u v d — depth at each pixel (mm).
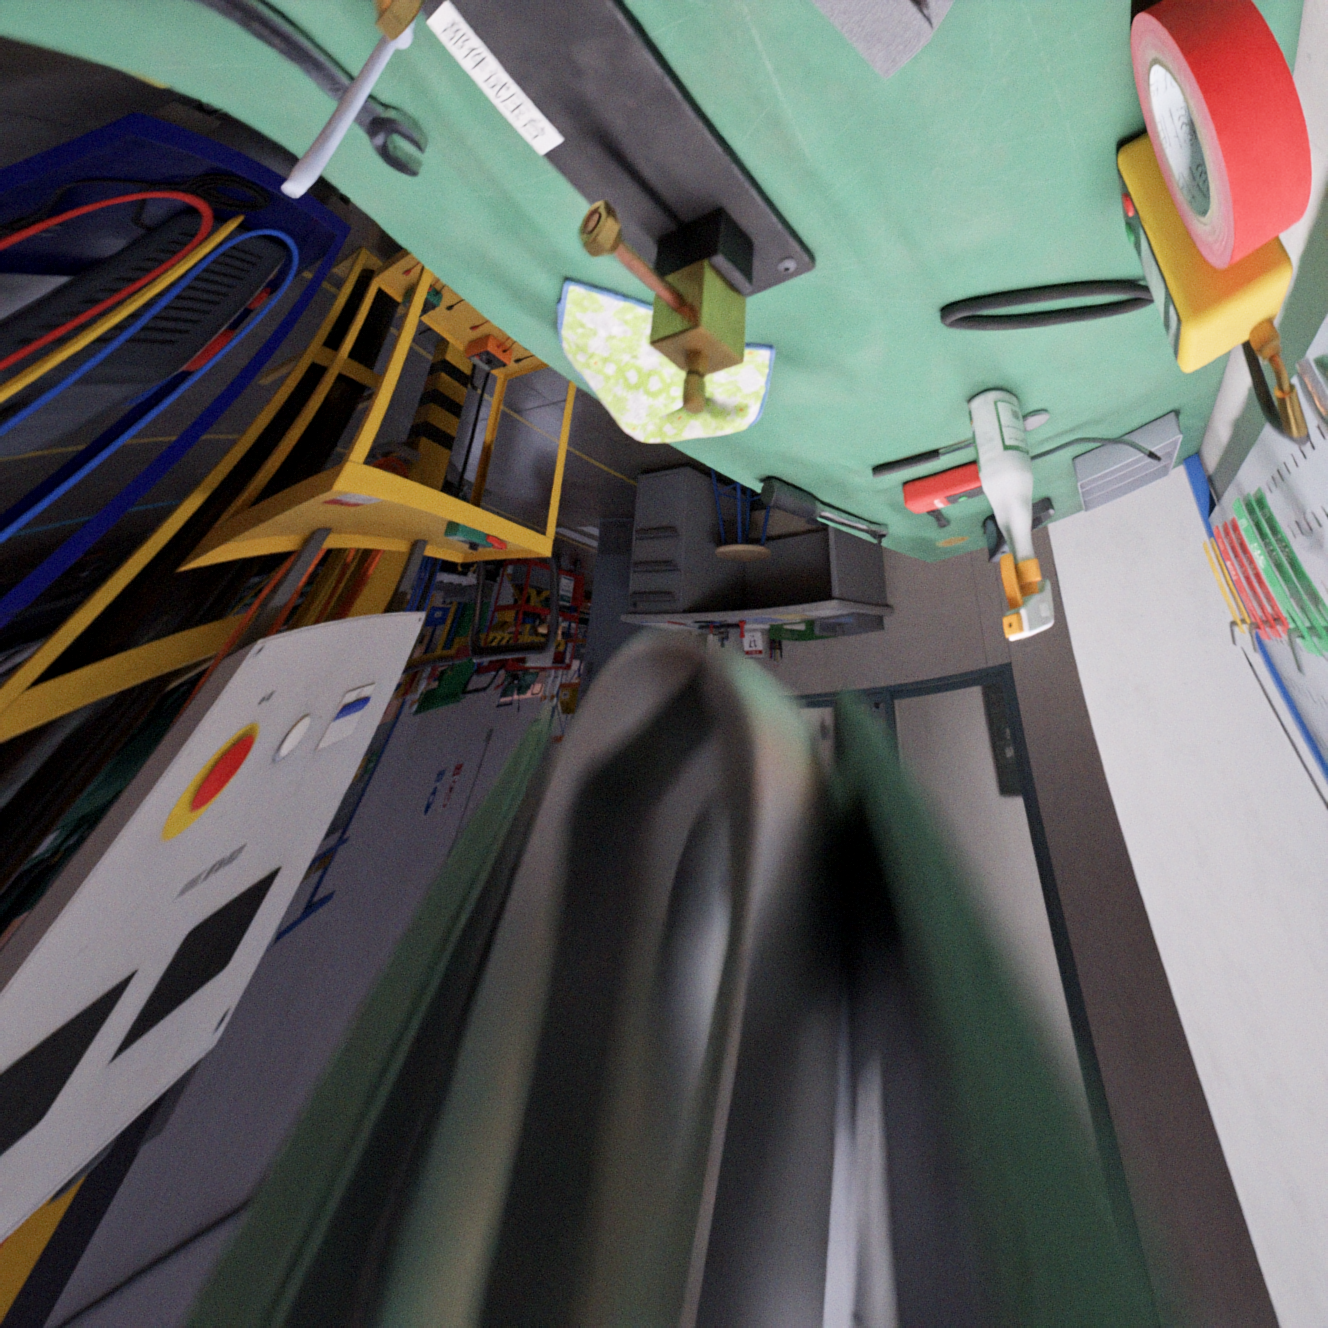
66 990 844
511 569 4317
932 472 745
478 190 350
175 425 2393
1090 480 850
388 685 1058
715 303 322
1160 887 809
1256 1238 728
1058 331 524
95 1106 857
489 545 1161
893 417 601
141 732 3227
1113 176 393
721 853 51
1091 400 661
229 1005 916
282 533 1069
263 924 935
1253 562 589
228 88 283
